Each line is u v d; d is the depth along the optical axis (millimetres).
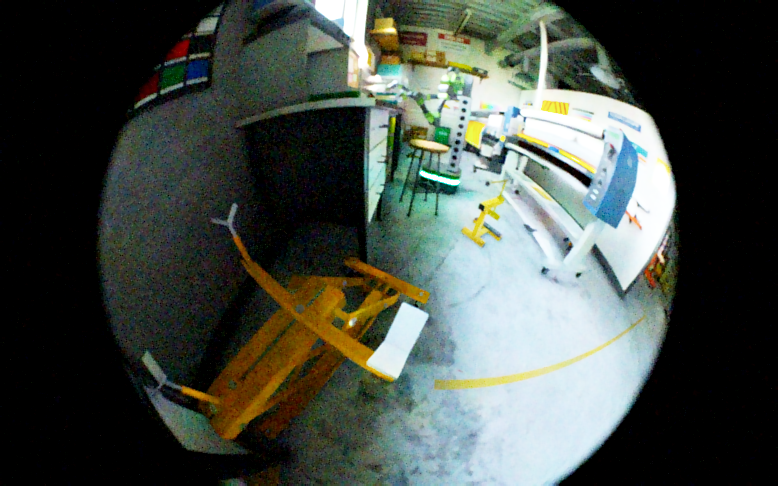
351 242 1264
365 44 1510
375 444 399
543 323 799
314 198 825
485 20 1177
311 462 282
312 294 408
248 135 582
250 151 639
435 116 1429
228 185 609
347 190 776
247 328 698
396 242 1296
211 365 457
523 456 214
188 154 330
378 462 330
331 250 1190
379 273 947
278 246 1124
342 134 607
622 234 887
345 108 535
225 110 421
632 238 688
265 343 295
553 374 533
